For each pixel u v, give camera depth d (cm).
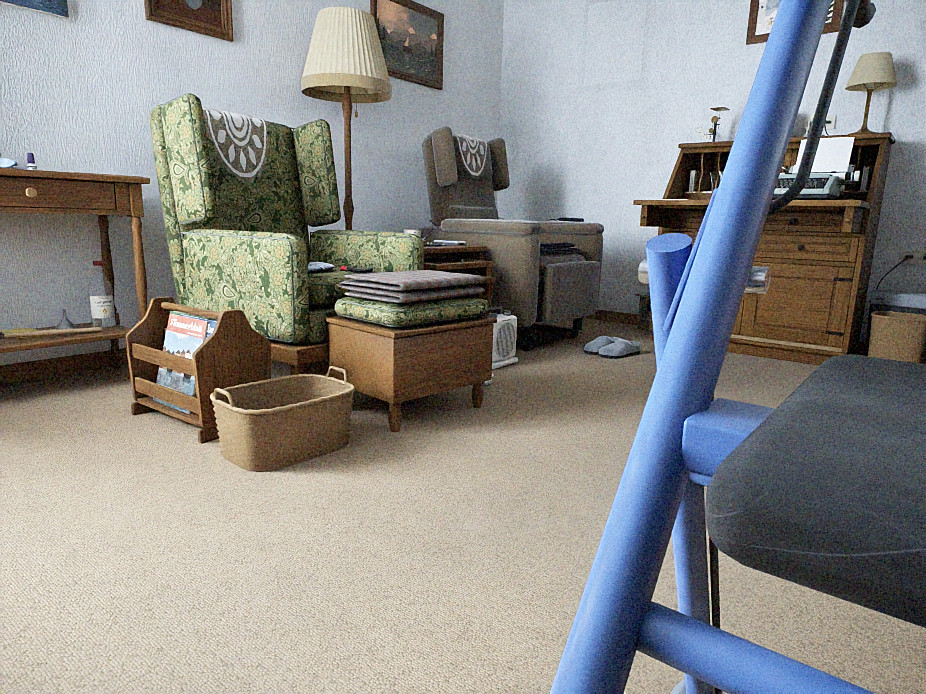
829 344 286.7
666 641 20.1
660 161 371.8
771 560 13.7
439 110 387.9
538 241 285.1
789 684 18.0
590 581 21.6
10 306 224.7
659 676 88.6
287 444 156.8
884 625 101.4
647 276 29.8
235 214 242.5
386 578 110.8
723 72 342.9
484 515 135.4
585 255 338.0
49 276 233.1
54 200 200.7
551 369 270.8
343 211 309.9
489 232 294.4
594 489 150.1
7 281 222.9
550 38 404.9
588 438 185.5
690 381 22.9
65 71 227.2
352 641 94.1
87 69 232.7
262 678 86.1
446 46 384.2
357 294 190.6
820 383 21.6
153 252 262.1
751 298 305.0
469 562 116.7
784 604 106.3
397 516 133.8
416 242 237.6
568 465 164.5
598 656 20.1
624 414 209.7
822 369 24.2
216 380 173.6
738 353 314.7
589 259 337.1
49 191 199.2
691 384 22.8
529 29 413.4
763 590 110.2
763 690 18.3
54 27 222.5
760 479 13.9
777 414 18.3
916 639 98.1
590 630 20.5
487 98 423.9
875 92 301.7
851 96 307.9
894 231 305.1
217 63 271.6
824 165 270.3
